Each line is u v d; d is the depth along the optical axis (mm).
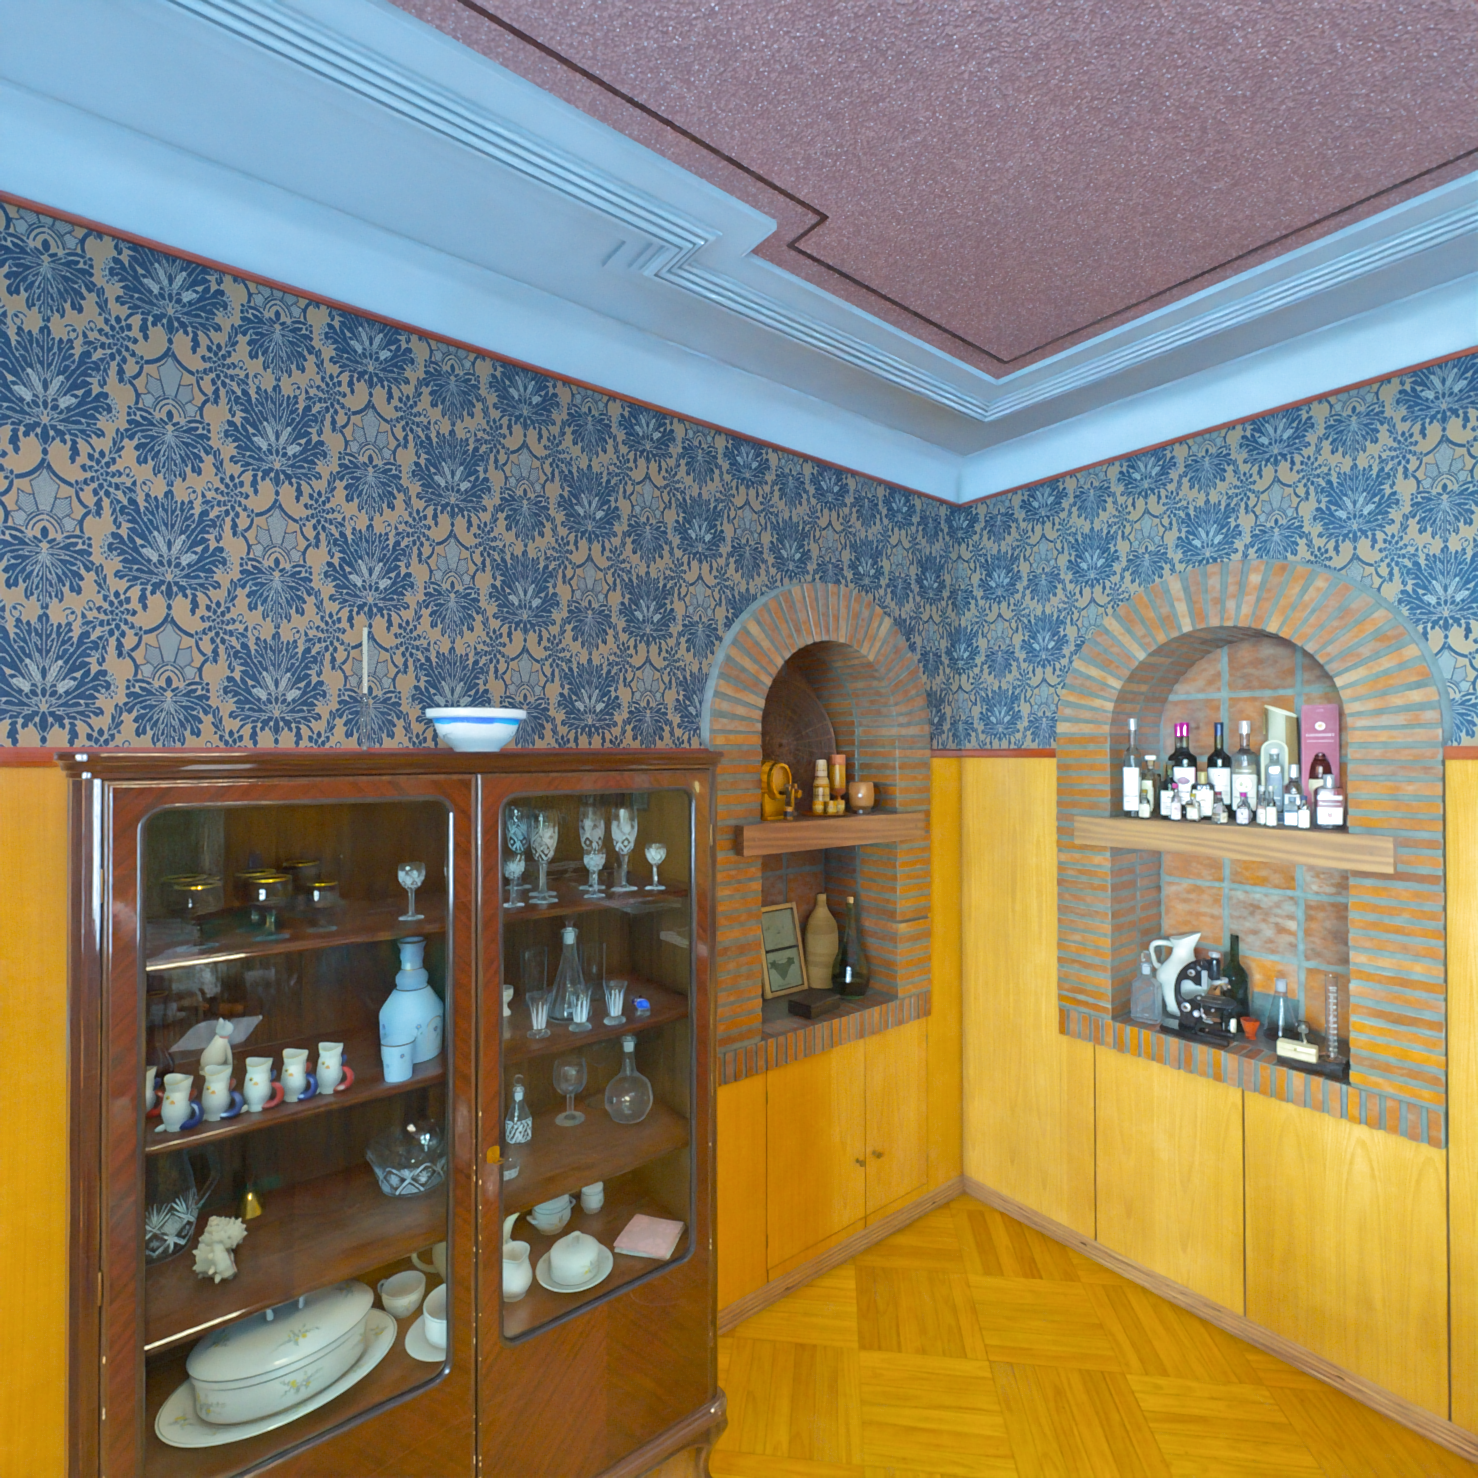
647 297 2032
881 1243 2856
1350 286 1990
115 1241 1166
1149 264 1911
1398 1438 2041
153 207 1581
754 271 1910
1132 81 1389
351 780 1374
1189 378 2459
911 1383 2223
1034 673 2993
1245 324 2147
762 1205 2548
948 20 1273
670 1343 1781
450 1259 1473
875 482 2946
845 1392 2192
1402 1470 1950
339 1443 1353
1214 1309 2461
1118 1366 2282
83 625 1511
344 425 1803
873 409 2699
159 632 1585
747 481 2555
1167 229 1783
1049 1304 2539
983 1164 3147
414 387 1901
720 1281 2438
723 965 2429
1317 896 2570
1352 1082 2174
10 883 1431
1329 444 2251
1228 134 1509
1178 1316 2484
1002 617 3106
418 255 1838
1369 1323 2157
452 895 1479
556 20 1271
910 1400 2164
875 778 3039
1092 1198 2786
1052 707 2934
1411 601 2104
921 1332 2418
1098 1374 2253
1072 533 2873
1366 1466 1962
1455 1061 2018
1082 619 2841
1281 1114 2325
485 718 1637
